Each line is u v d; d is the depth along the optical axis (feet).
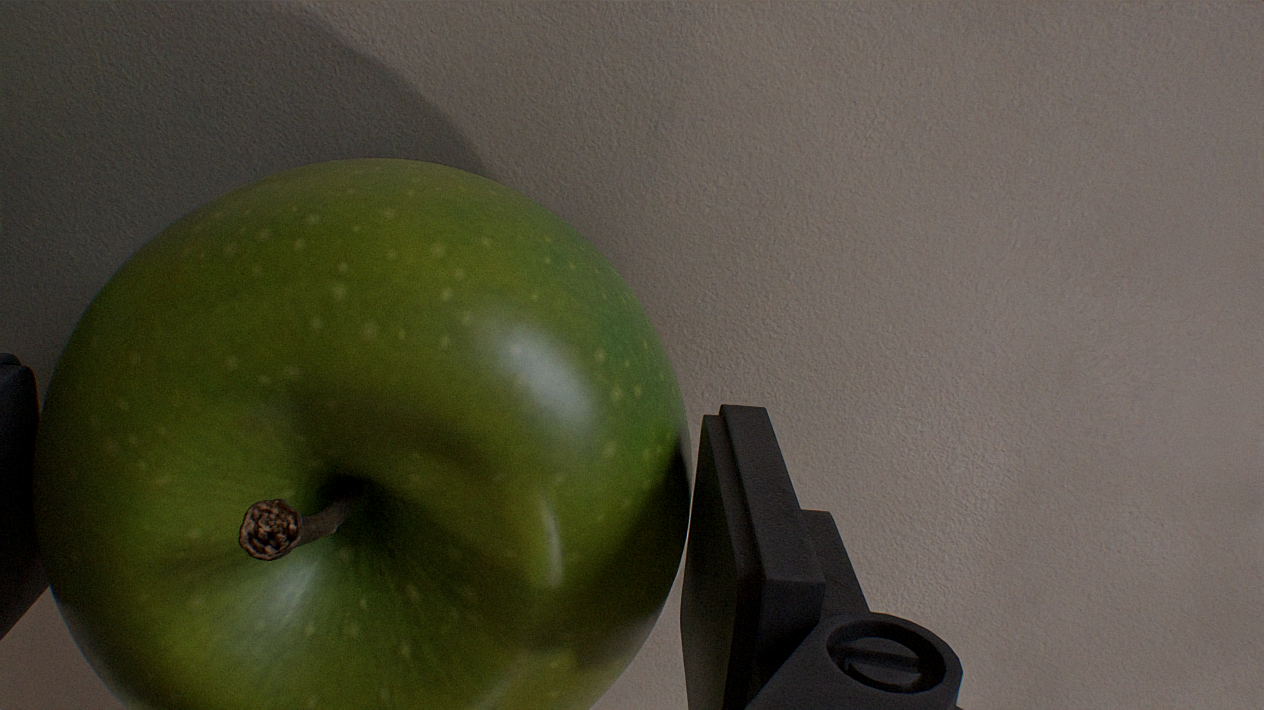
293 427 0.355
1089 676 0.662
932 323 0.597
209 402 0.343
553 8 0.541
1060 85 0.567
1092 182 0.582
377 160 0.410
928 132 0.569
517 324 0.355
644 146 0.562
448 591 0.376
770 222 0.576
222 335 0.344
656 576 0.394
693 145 0.563
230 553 0.366
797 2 0.548
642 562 0.383
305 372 0.341
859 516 0.624
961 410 0.611
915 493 0.622
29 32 0.528
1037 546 0.636
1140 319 0.604
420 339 0.343
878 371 0.602
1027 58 0.563
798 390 0.601
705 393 0.598
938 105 0.566
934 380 0.605
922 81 0.562
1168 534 0.640
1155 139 0.578
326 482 0.393
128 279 0.370
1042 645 0.654
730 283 0.583
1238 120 0.579
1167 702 0.670
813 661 0.270
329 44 0.538
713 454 0.371
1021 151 0.575
